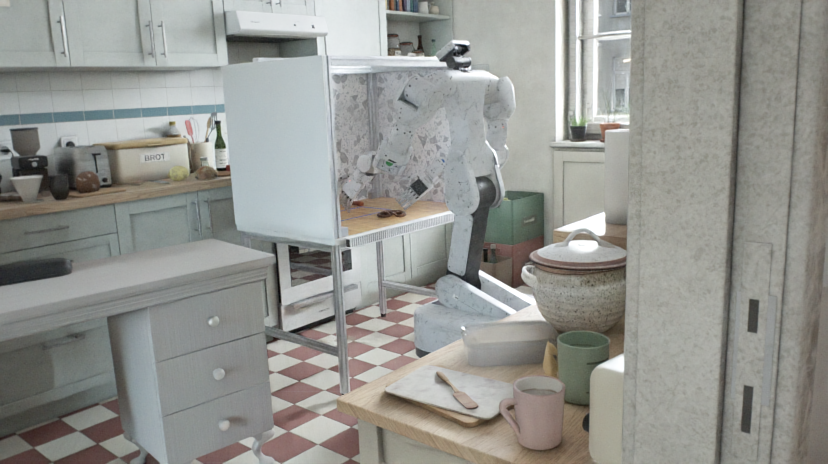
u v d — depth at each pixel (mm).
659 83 598
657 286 632
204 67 3557
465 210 2752
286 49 4171
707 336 609
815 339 618
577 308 1438
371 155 3027
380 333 3758
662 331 636
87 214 2838
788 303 578
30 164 2978
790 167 556
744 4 556
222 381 2262
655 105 603
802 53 538
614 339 1457
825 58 540
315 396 2994
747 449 617
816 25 528
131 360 2254
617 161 1768
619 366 926
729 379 618
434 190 3657
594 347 1133
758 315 591
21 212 2620
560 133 4617
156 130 3656
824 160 571
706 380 617
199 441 2231
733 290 602
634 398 674
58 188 2745
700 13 565
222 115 3952
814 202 561
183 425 2186
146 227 3051
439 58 2761
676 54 584
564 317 1462
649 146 614
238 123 3079
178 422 2173
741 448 620
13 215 2600
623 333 1490
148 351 2118
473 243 2856
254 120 2999
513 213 4394
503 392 1192
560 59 4522
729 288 605
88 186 2888
